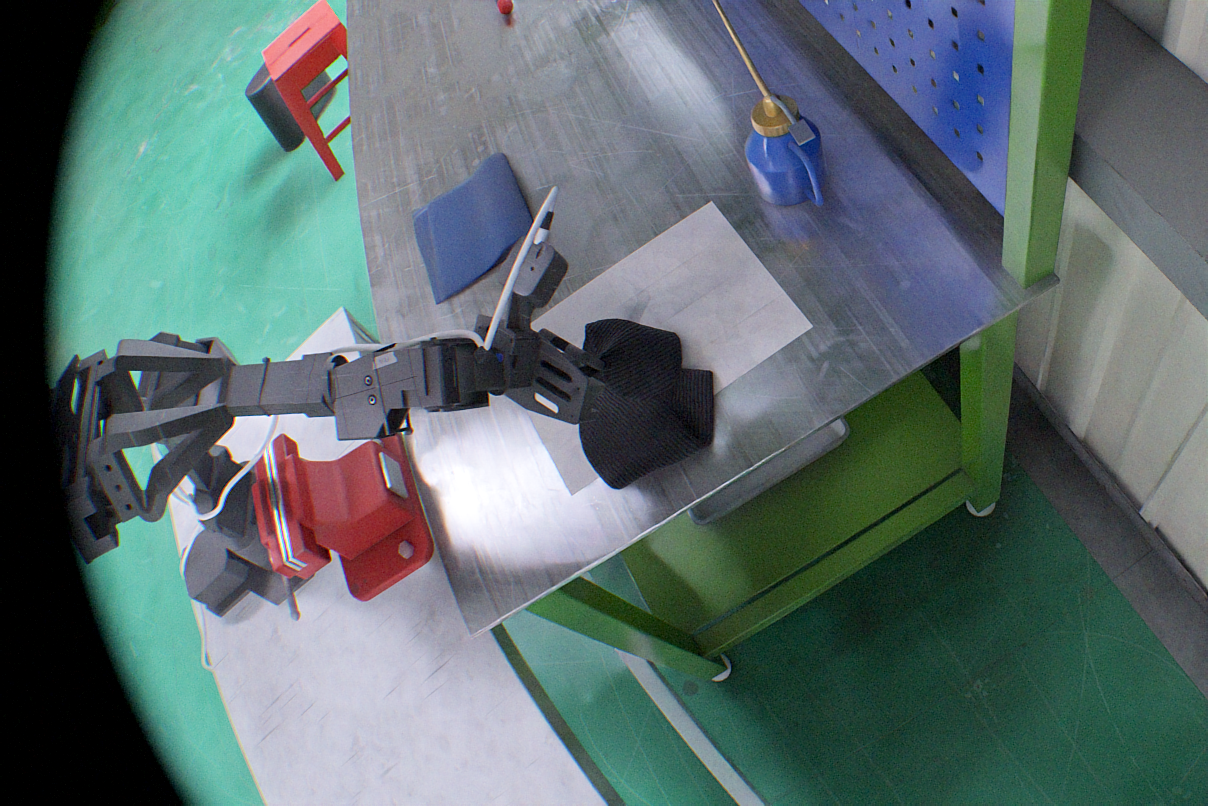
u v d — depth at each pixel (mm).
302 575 620
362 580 652
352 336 909
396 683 684
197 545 686
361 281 1851
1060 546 1518
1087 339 1336
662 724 1335
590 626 874
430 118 1001
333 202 2007
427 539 682
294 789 592
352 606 724
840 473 1391
